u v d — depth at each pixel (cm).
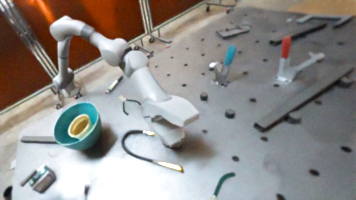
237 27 83.3
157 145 53.2
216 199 38.6
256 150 42.9
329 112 43.5
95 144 61.9
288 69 52.3
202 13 289.0
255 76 59.4
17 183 61.3
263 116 46.2
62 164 60.5
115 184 48.9
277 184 36.9
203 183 41.7
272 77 56.4
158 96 42.4
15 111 266.0
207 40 85.1
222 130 49.6
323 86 46.4
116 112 70.2
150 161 49.4
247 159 42.2
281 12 80.8
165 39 238.4
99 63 286.1
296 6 117.2
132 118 64.8
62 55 67.2
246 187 38.3
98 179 51.8
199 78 68.0
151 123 43.5
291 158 39.3
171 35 270.5
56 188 54.5
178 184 43.4
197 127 53.0
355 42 55.5
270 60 62.2
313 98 47.1
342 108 43.1
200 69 71.5
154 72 81.0
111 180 50.2
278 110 45.9
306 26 65.0
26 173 63.2
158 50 251.1
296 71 50.6
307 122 43.6
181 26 281.1
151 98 42.7
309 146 39.8
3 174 177.9
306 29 63.9
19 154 72.0
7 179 171.1
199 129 52.3
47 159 64.6
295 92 50.3
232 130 48.6
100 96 81.9
